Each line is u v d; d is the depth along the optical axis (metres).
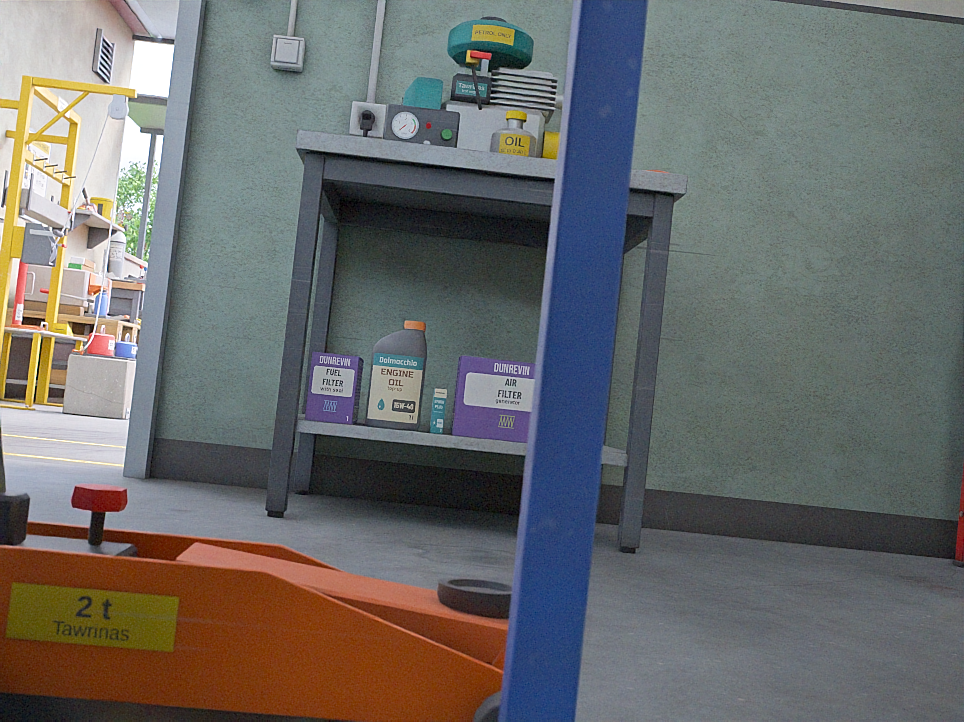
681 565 2.172
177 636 0.825
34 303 6.611
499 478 2.843
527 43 2.558
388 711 0.837
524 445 2.279
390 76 2.867
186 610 0.827
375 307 2.843
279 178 2.842
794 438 2.889
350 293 2.841
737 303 2.894
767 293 2.899
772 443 2.886
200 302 2.820
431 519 2.518
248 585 0.831
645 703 1.079
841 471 2.893
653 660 1.278
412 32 2.874
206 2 2.848
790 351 2.897
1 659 0.814
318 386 2.280
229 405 2.814
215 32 2.846
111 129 8.436
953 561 2.743
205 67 2.842
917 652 1.507
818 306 2.905
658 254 2.298
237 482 2.807
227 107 2.841
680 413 2.875
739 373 2.888
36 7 6.669
